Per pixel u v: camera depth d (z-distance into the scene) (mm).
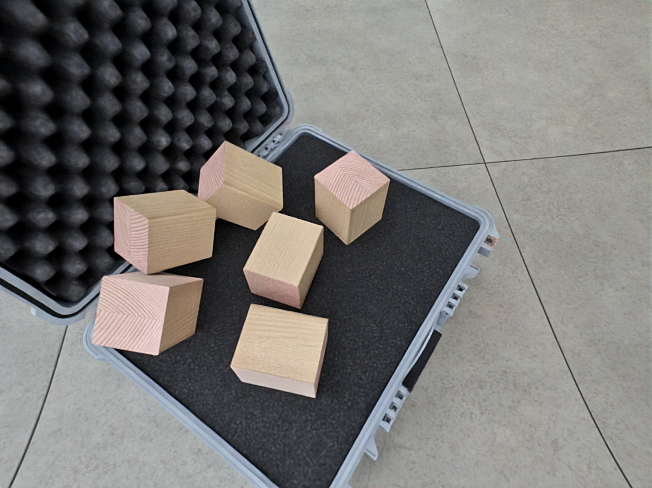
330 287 614
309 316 506
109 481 626
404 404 676
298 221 579
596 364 713
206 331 580
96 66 517
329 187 586
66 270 547
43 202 510
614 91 1054
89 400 681
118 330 482
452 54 1142
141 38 559
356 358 560
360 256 642
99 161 539
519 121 1009
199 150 650
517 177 921
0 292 779
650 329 746
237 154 599
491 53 1141
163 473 629
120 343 481
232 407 529
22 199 509
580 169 931
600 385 697
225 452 495
